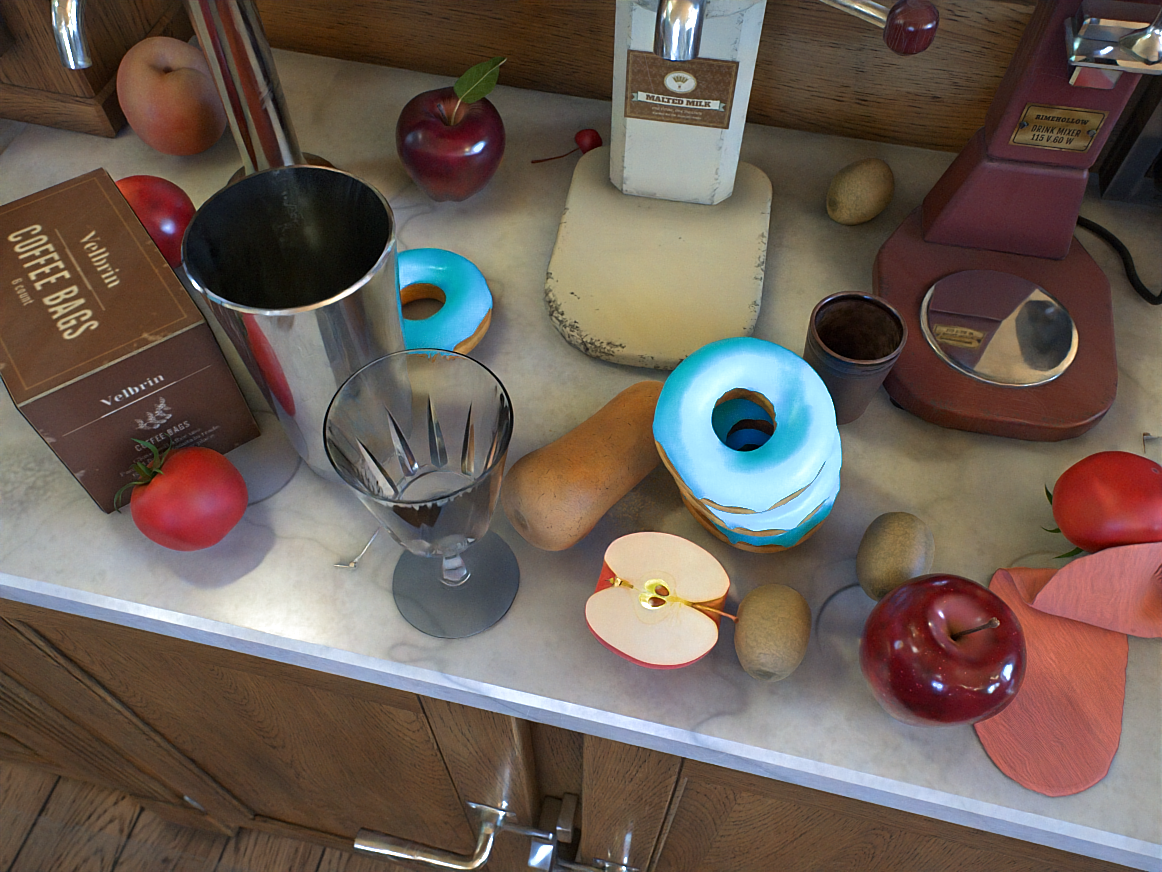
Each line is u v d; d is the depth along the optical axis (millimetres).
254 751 879
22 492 582
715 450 485
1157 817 482
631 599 504
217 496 527
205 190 732
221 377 551
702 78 602
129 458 552
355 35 798
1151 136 675
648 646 490
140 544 563
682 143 646
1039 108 569
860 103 741
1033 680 517
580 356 644
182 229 650
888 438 608
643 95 620
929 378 603
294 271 535
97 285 528
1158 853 476
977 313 628
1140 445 607
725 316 638
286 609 540
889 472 594
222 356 540
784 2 690
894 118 745
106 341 506
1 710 981
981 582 553
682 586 509
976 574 555
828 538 568
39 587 550
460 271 643
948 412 592
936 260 660
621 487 547
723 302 645
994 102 604
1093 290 645
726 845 755
